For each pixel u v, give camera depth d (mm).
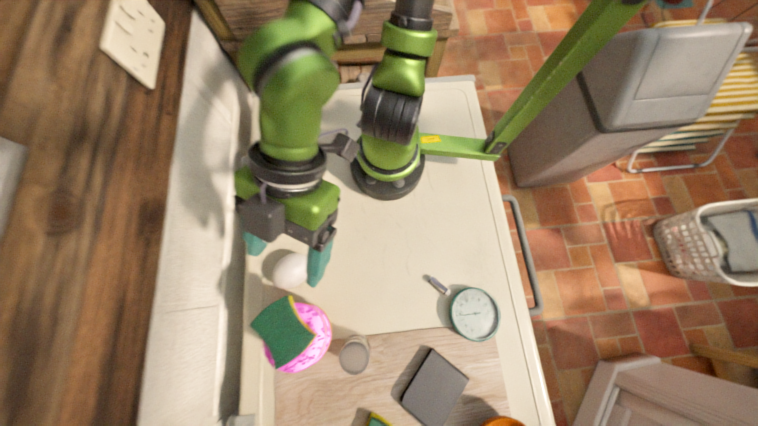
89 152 354
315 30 193
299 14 190
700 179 1582
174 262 486
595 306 1369
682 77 857
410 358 534
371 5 631
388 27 356
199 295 546
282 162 231
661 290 1397
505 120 480
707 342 1329
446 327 551
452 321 535
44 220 298
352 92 716
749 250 1363
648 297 1387
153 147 463
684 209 1527
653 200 1539
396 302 567
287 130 211
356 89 719
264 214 234
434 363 515
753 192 1563
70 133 333
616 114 907
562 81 362
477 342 544
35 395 277
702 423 866
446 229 614
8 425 256
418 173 602
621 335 1332
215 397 574
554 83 366
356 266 587
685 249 1385
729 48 823
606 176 1578
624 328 1342
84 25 362
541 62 1810
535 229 1481
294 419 502
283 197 245
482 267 591
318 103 214
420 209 627
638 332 1338
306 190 247
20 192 280
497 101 1715
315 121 221
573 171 1356
